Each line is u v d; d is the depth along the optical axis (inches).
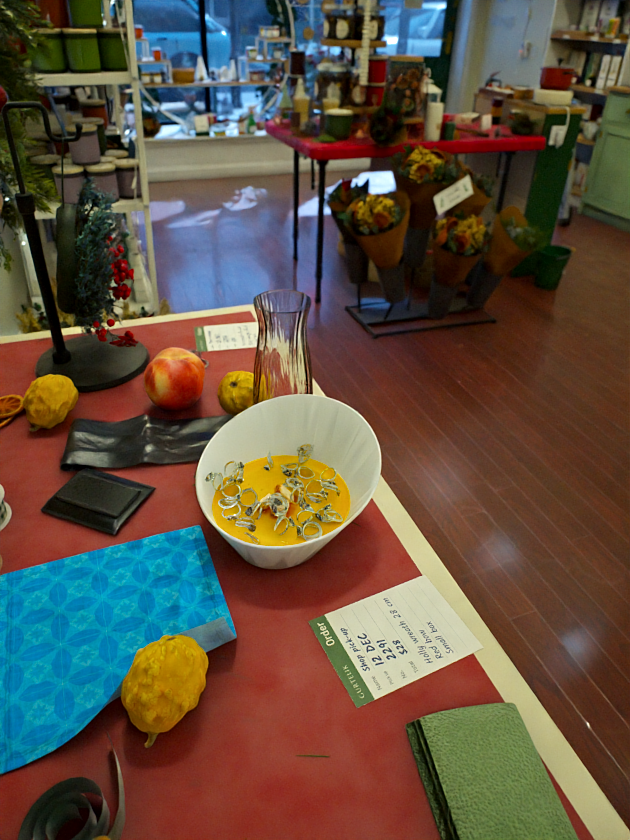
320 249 110.41
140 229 152.79
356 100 107.21
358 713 19.29
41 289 33.84
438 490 72.06
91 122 66.10
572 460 77.42
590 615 57.40
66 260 30.92
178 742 18.39
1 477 28.48
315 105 110.75
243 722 18.97
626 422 84.92
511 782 16.75
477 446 79.50
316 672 20.47
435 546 64.53
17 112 44.14
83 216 31.05
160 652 17.85
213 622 19.78
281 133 110.82
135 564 24.16
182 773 17.63
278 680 20.20
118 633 21.48
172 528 25.97
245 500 25.03
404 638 21.64
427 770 17.85
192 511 26.87
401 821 16.68
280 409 27.32
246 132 199.36
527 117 111.88
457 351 101.51
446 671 20.59
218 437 26.18
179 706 17.60
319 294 115.74
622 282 129.82
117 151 71.40
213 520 23.60
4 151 38.45
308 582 23.70
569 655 53.75
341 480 26.20
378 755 18.20
